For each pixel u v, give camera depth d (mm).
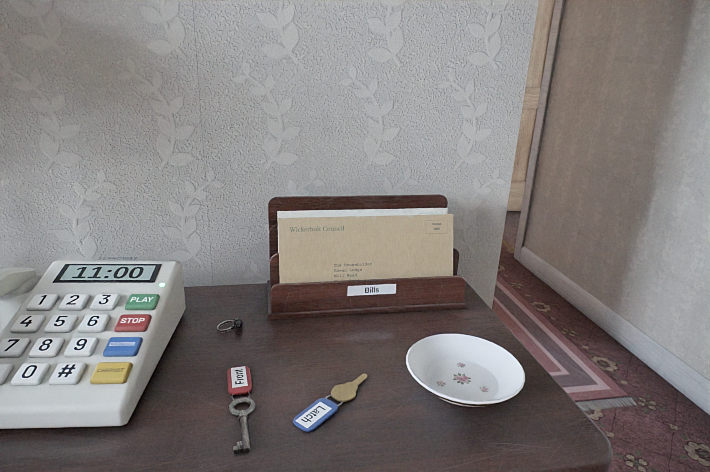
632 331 1945
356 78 617
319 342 533
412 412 433
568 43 2319
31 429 398
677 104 1720
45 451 376
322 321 576
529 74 3396
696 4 1634
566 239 2378
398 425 417
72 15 540
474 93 651
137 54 565
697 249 1657
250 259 677
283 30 583
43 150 583
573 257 2328
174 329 529
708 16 1591
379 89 627
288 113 618
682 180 1708
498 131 675
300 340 536
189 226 646
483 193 705
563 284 2386
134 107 584
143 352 439
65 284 507
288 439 397
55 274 519
